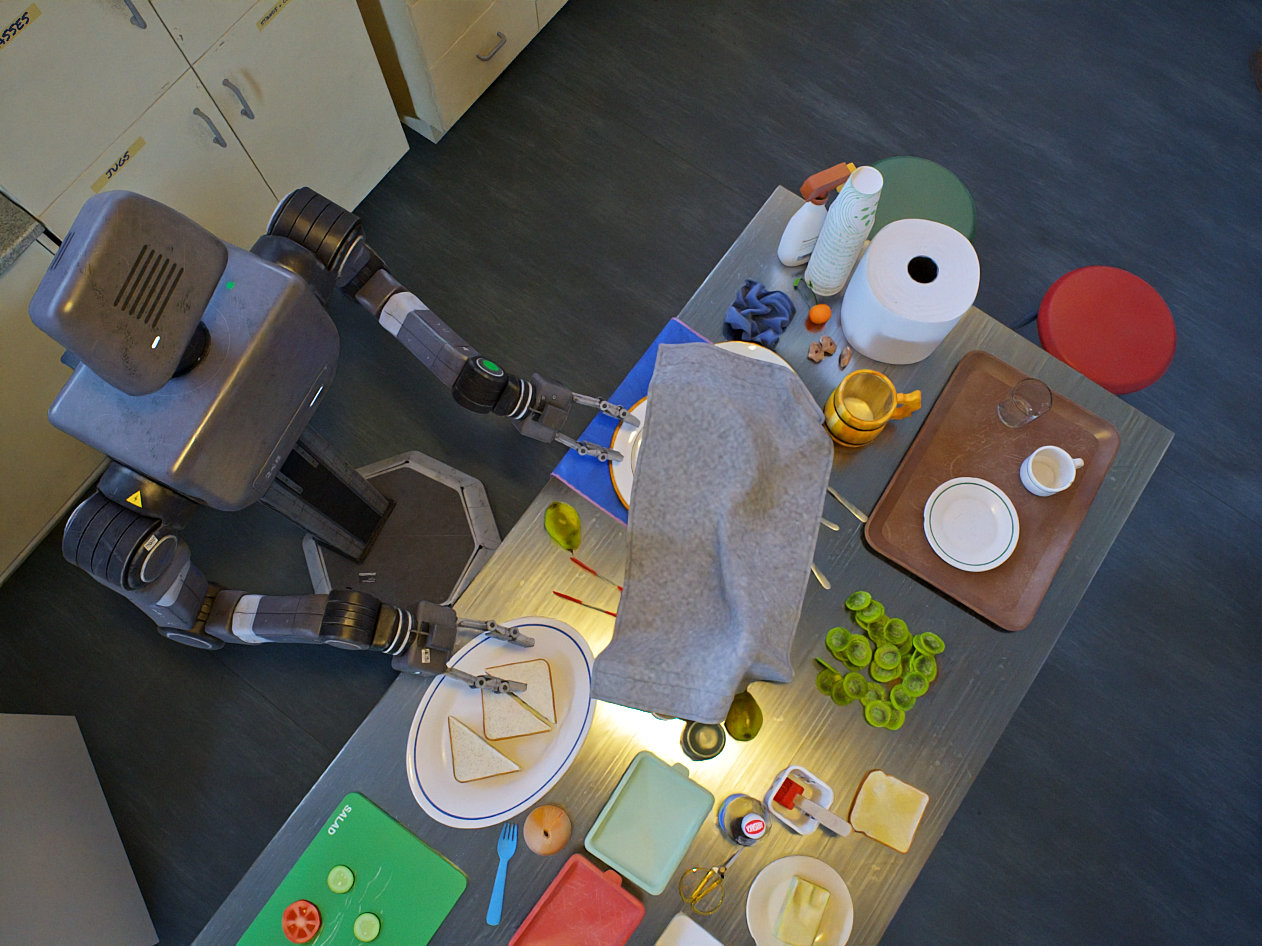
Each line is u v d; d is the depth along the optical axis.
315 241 1.168
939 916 2.319
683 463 1.672
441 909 1.480
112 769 2.393
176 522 1.096
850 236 1.588
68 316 0.830
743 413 1.653
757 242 1.832
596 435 1.715
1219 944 2.305
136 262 0.870
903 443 1.720
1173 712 2.464
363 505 2.157
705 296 1.798
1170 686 2.483
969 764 1.563
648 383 1.746
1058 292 2.110
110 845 2.228
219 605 1.349
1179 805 2.398
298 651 2.484
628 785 1.489
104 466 2.514
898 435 1.724
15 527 2.354
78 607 2.509
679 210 2.867
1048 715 2.459
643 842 1.466
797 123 2.960
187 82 1.939
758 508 1.652
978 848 2.365
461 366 1.450
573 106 2.968
